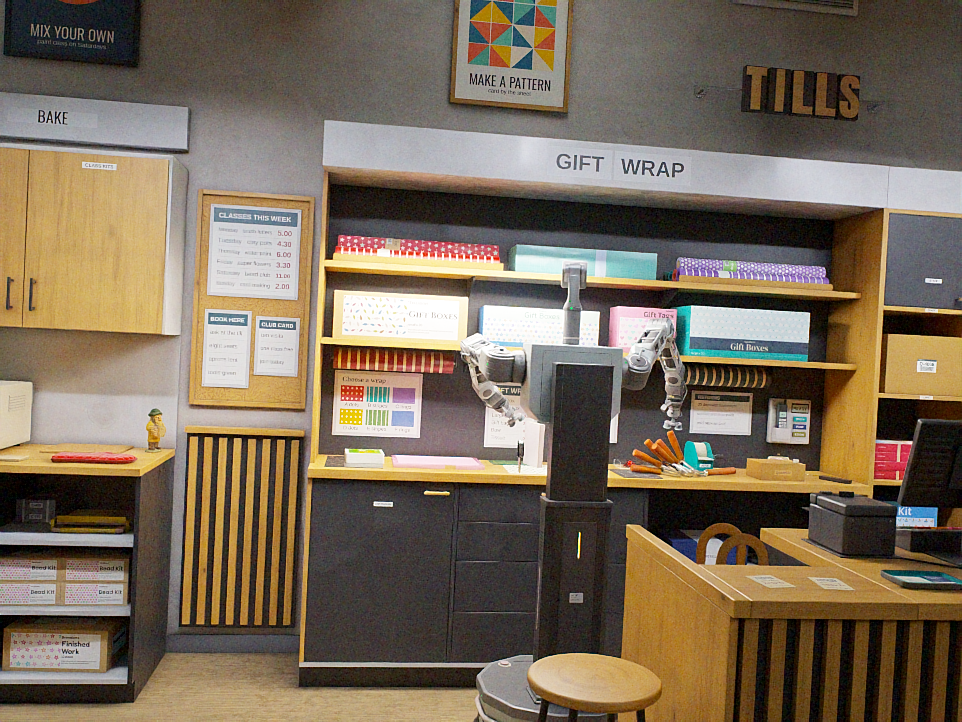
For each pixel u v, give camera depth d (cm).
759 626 187.6
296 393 393.6
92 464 332.2
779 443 421.5
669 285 384.1
